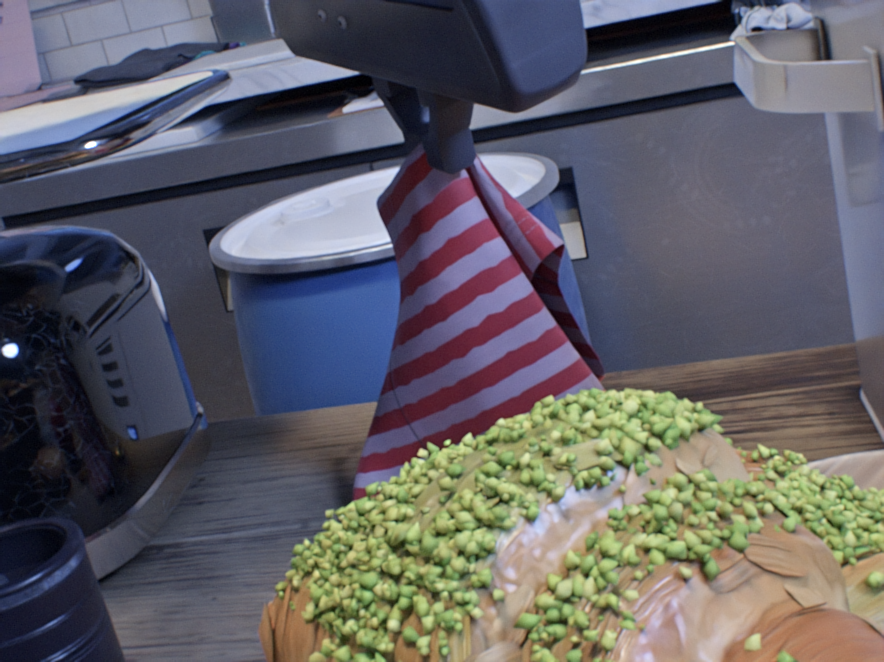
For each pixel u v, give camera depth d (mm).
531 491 169
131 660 542
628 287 1818
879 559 199
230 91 1860
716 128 1704
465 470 181
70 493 581
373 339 1380
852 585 194
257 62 1932
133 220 1953
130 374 630
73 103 666
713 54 1665
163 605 583
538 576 164
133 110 567
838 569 175
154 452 642
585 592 157
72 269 618
